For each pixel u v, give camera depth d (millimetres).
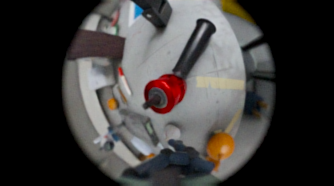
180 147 78
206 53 102
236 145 246
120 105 321
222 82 101
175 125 173
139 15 134
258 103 293
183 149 68
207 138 139
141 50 162
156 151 311
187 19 93
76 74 134
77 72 140
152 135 204
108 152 192
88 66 199
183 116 155
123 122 264
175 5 87
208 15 71
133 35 163
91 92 219
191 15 86
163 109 83
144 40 150
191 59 88
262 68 242
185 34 107
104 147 96
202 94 124
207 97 121
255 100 323
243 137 258
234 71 84
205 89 119
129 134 428
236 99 91
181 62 94
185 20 96
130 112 254
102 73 222
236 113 94
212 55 98
